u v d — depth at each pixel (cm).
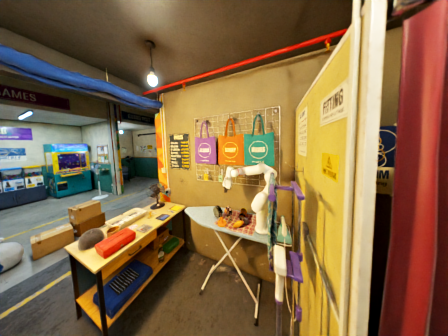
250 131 139.7
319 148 59.3
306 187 82.3
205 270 159.5
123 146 653.3
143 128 617.4
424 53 25.5
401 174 29.7
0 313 123.0
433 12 24.2
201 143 158.9
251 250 150.1
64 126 468.4
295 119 121.0
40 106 289.9
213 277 150.8
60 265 172.4
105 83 120.6
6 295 138.2
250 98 136.9
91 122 444.0
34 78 91.6
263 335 103.9
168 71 134.7
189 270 160.1
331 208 47.2
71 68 109.9
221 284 142.9
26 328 112.1
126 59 114.6
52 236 194.4
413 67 27.0
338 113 41.3
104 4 70.4
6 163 366.2
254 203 103.7
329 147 48.8
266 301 126.3
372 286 107.1
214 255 173.3
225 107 149.8
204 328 108.9
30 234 238.3
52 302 130.7
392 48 92.2
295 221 122.7
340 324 38.5
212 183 165.6
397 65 91.8
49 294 138.0
